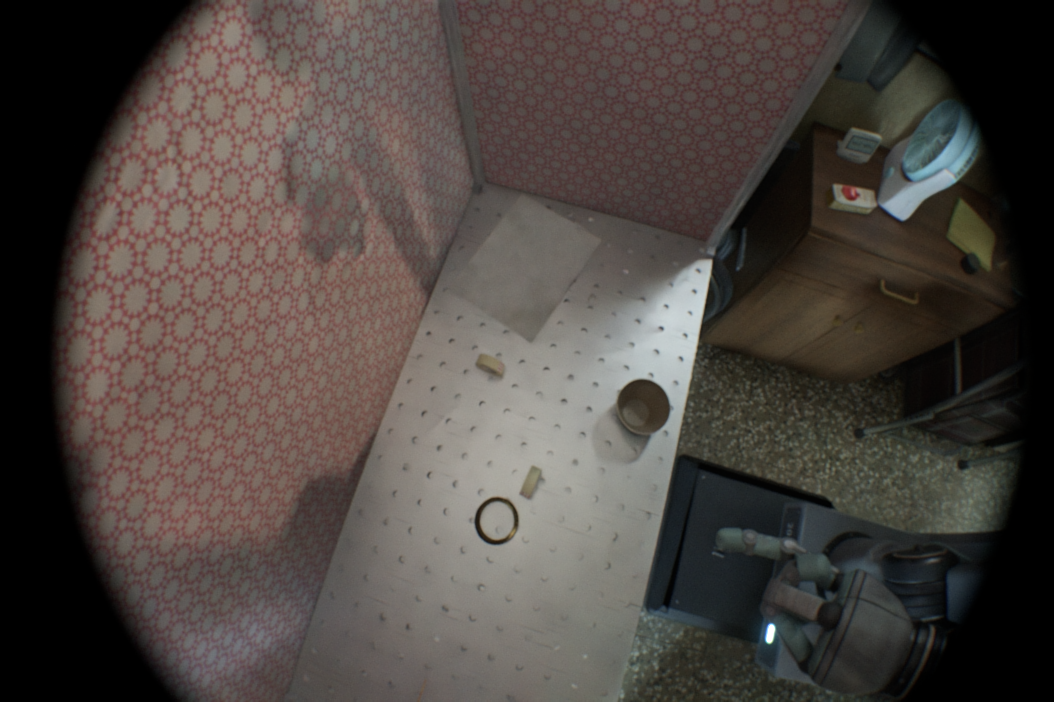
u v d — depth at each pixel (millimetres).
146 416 324
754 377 1624
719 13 505
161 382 333
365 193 567
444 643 717
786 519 794
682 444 1552
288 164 413
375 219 611
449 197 855
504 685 698
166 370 335
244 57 318
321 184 474
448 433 823
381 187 601
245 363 432
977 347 1165
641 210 917
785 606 305
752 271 1217
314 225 484
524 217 961
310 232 480
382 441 818
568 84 683
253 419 466
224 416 419
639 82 640
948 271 868
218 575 456
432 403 840
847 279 1004
